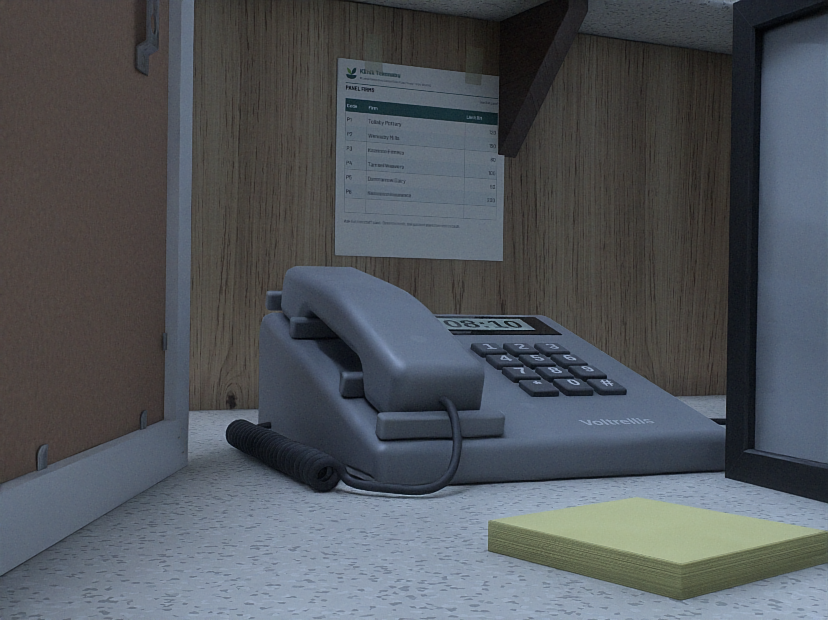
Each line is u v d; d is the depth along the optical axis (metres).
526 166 0.934
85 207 0.408
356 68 0.865
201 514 0.421
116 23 0.441
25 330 0.353
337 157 0.859
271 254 0.839
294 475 0.494
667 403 0.581
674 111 1.000
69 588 0.312
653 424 0.548
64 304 0.388
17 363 0.347
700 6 0.867
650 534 0.347
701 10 0.878
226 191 0.823
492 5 0.872
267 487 0.484
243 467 0.541
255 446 0.551
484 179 0.916
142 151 0.479
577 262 0.958
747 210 0.516
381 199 0.876
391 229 0.880
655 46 0.990
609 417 0.550
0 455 0.336
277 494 0.467
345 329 0.548
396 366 0.495
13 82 0.341
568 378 0.594
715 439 0.546
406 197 0.885
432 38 0.894
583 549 0.335
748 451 0.514
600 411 0.557
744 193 0.518
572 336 0.681
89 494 0.400
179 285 0.523
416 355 0.504
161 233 0.511
